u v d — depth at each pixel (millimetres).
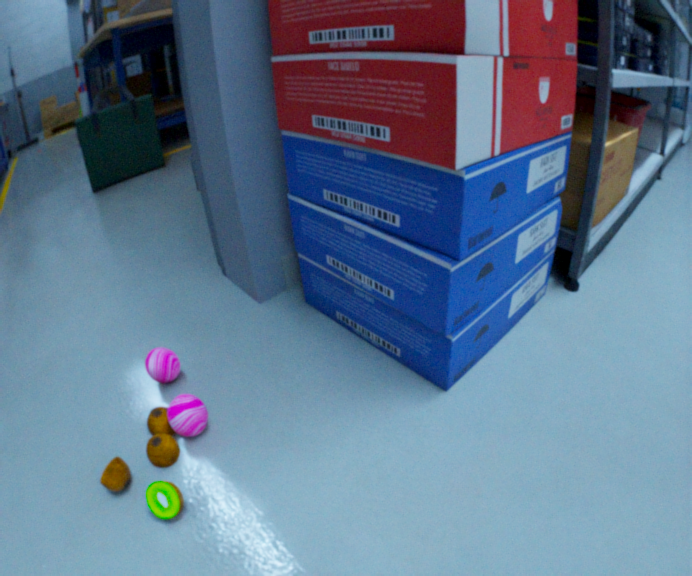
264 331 805
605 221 873
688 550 357
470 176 460
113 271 1044
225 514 492
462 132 425
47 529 427
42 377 702
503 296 671
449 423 607
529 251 681
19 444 552
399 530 471
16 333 829
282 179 791
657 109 2187
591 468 508
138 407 648
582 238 783
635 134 891
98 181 1681
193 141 789
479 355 699
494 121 459
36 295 975
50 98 4629
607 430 556
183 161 1892
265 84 673
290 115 625
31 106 4689
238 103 655
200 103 692
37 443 561
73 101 5231
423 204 520
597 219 840
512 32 411
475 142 449
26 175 2538
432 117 432
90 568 393
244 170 724
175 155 2024
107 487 479
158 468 548
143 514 480
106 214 1424
